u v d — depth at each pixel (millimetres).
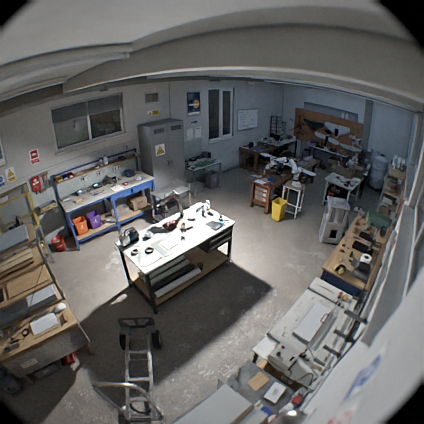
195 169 5962
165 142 5262
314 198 6278
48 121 3727
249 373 1803
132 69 1801
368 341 733
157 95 5169
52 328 2151
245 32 984
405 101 1696
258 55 1003
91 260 4268
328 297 2454
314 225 5173
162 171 5516
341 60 733
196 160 6536
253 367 1853
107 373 2425
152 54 1547
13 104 3055
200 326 3140
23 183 3794
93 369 2442
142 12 666
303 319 2221
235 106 7054
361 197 6369
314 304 2418
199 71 3676
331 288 2590
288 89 8301
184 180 6088
